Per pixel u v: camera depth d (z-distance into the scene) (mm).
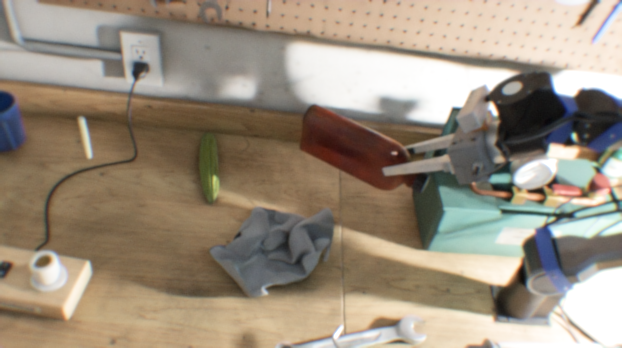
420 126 1185
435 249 1004
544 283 841
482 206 937
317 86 1116
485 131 721
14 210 960
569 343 914
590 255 818
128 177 1053
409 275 972
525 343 851
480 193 942
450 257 1015
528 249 878
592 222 959
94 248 925
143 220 982
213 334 840
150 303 864
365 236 1025
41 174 1029
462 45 1026
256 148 1163
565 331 930
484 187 973
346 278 949
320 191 1095
